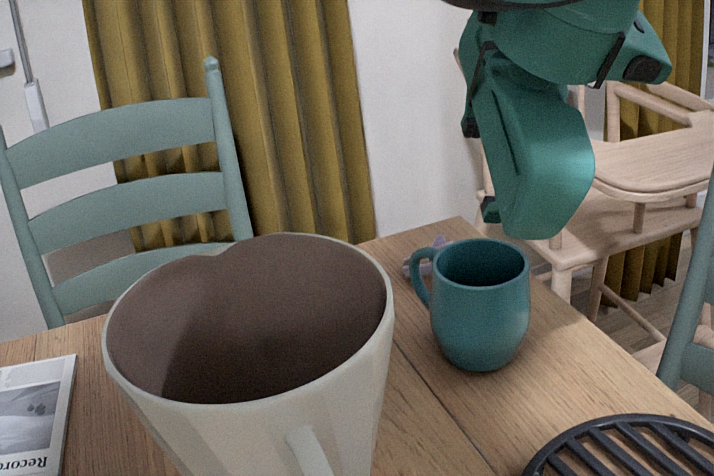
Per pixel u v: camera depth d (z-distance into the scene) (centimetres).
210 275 34.5
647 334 162.8
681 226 106.2
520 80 42.1
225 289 35.0
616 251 102.7
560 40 34.8
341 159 128.2
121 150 91.9
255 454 24.4
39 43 108.3
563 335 53.7
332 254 33.2
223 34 108.4
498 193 43.7
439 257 50.8
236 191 96.6
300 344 36.1
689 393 140.2
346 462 27.8
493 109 44.8
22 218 86.8
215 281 34.7
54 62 111.2
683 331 67.1
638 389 46.4
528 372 50.1
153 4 97.8
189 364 33.8
